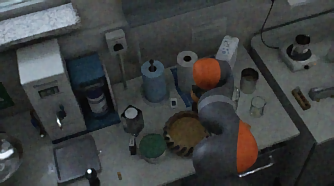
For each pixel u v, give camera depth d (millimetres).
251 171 2149
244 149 1342
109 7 1919
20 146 1930
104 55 2145
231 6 2145
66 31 1934
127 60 2238
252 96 2222
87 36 1942
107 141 2077
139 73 2357
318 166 2342
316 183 2581
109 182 1935
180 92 2256
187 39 2286
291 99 2200
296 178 2435
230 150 1338
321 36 2488
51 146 2071
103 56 2148
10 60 1883
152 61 2016
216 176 1365
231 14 2192
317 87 2167
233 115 1454
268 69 2340
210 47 2413
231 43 2206
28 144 2084
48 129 1969
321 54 2396
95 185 1894
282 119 2122
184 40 2284
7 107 2169
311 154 2153
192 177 2051
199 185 2157
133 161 2000
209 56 2419
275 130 2081
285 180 2613
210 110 1481
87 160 2008
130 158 2011
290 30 2510
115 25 1970
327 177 2570
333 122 2099
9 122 2174
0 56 1868
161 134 2092
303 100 2169
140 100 2233
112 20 1985
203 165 1354
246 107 2178
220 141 1362
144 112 2182
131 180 1937
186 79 2160
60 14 1828
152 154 1930
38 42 1834
